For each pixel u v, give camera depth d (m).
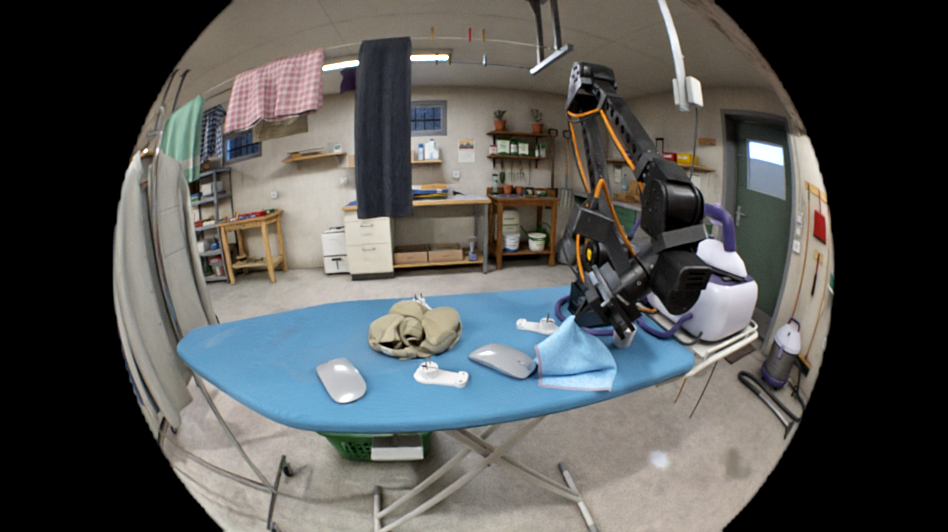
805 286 1.099
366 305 0.694
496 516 0.899
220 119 1.115
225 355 0.441
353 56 1.978
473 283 3.279
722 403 1.259
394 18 1.436
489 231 4.003
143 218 0.371
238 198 3.267
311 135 3.248
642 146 0.369
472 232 4.043
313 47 1.615
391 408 0.383
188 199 0.602
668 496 0.811
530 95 3.558
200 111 0.855
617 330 0.365
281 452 1.076
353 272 3.262
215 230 3.307
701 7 0.434
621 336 0.368
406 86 1.056
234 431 1.094
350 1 1.081
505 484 1.059
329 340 0.540
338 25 1.366
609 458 1.127
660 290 0.323
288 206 3.479
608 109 0.459
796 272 1.228
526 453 1.225
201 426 1.003
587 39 1.692
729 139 1.871
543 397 0.406
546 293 0.762
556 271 3.632
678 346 0.493
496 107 3.553
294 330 0.565
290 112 0.975
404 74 1.038
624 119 0.409
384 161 1.149
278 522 0.669
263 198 3.363
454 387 0.432
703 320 0.472
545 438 1.307
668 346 0.498
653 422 1.290
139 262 0.361
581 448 1.217
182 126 0.803
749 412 1.081
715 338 0.459
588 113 0.522
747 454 0.786
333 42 1.628
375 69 1.004
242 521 0.547
